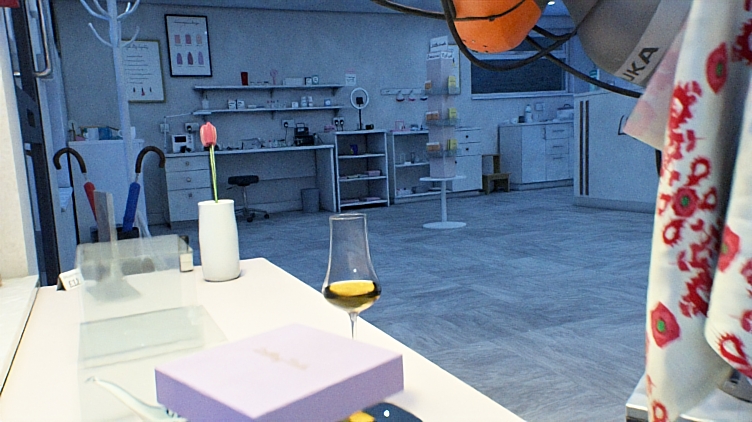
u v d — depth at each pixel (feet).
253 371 1.514
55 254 7.933
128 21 22.320
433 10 26.410
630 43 2.578
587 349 7.987
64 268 9.353
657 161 2.708
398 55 26.687
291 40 24.734
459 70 27.879
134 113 22.662
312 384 1.412
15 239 4.565
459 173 26.519
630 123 1.503
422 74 27.243
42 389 2.602
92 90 22.059
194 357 1.641
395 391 1.562
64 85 21.708
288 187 25.248
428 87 18.120
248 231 20.205
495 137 29.111
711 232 1.375
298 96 25.061
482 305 10.178
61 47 21.575
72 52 21.717
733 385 2.742
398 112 26.946
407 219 20.918
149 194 23.120
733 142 1.435
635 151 19.454
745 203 1.267
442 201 18.713
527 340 8.414
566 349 8.017
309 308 3.549
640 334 8.465
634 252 13.685
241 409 1.305
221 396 1.379
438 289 11.358
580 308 9.755
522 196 25.893
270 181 24.920
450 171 18.471
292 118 25.045
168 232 21.039
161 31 22.778
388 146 25.592
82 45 21.817
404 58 26.816
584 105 21.193
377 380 1.514
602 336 8.445
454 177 18.473
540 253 14.095
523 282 11.548
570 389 6.818
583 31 2.729
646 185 19.201
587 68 30.879
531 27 2.723
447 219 20.375
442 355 8.006
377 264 13.861
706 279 1.373
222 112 23.905
